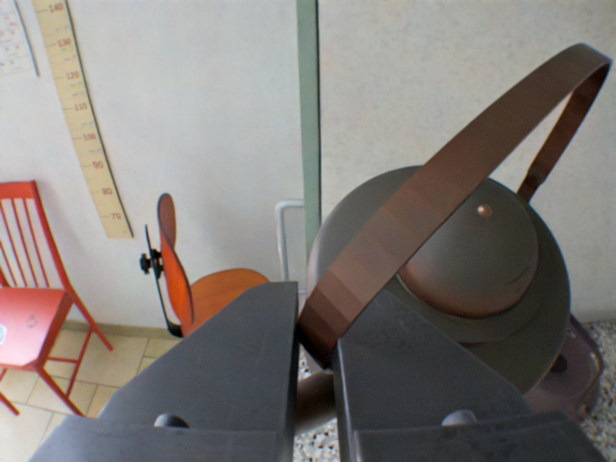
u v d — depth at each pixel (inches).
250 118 40.42
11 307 47.60
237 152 43.03
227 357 3.13
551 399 16.73
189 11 33.20
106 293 59.42
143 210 48.51
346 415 2.46
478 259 5.43
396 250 3.10
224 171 44.62
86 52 35.33
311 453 17.79
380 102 14.59
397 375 2.84
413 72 13.74
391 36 12.94
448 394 2.57
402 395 2.60
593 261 19.38
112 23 33.53
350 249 3.28
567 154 15.33
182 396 2.61
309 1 12.32
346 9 12.41
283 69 36.98
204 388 2.72
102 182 45.39
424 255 5.82
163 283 57.03
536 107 3.31
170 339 65.63
